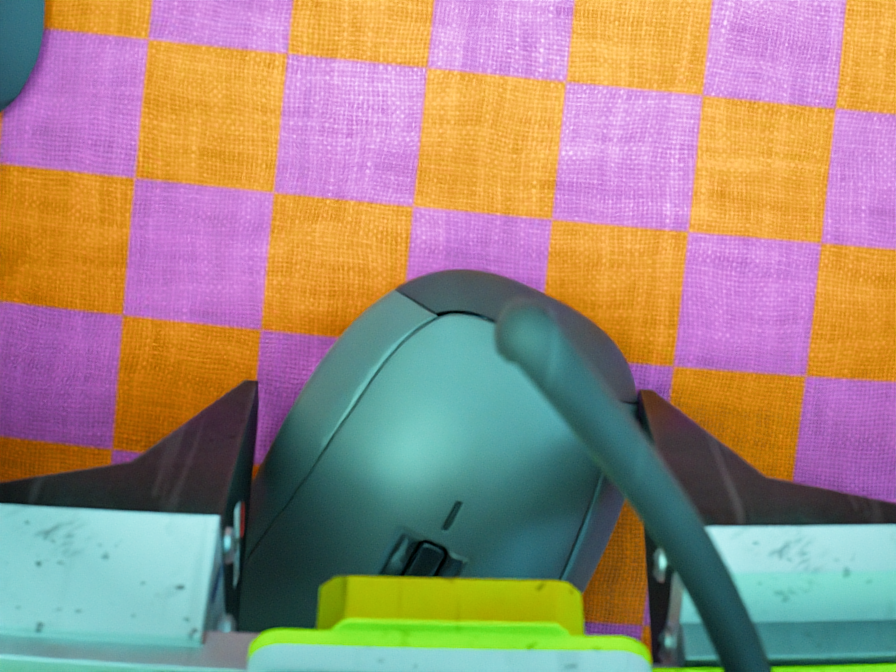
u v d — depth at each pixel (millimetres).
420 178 357
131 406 352
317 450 329
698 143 361
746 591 279
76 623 261
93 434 352
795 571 278
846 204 364
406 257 357
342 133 356
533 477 324
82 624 260
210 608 272
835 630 280
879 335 364
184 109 353
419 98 357
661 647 291
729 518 293
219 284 354
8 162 351
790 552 282
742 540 284
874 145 364
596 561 341
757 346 362
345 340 338
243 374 354
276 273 355
